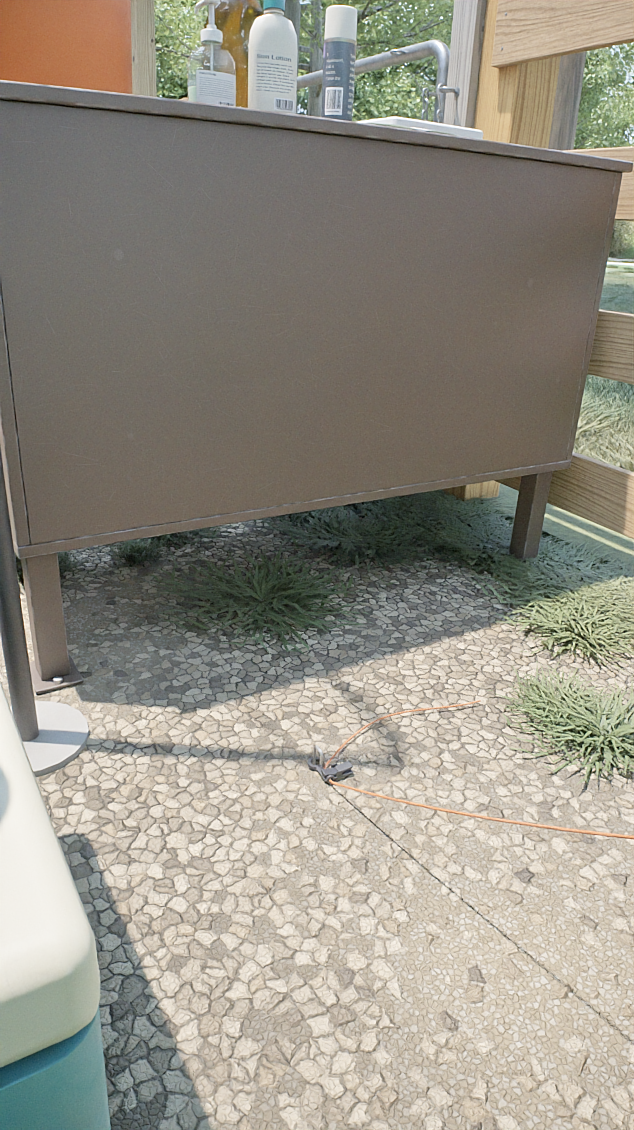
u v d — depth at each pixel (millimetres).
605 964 809
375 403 1346
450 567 1788
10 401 1028
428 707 1256
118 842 953
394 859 943
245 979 783
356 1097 675
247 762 1107
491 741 1178
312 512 2080
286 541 1835
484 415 1493
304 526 1981
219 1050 712
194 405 1170
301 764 1106
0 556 986
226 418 1207
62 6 1135
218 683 1295
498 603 1623
